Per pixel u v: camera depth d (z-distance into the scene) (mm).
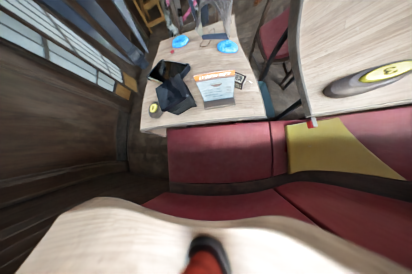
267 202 319
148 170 1179
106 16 303
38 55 681
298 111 901
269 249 107
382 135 461
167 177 1118
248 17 1203
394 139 456
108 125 951
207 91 313
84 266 161
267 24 653
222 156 617
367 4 322
